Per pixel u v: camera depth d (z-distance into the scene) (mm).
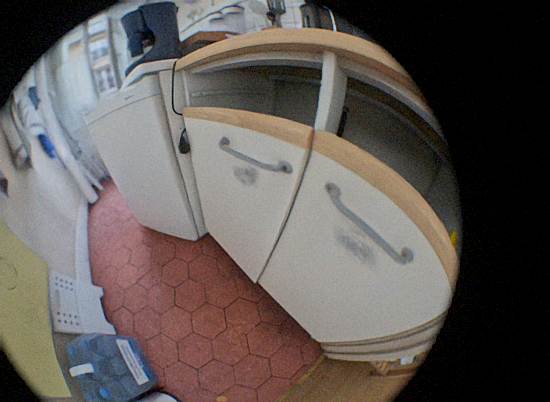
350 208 159
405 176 210
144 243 890
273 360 448
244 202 370
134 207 820
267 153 226
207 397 361
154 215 782
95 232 996
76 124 952
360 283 184
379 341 162
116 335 533
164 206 679
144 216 849
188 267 771
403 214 86
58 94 534
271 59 132
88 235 983
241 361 465
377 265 143
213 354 495
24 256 226
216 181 435
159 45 208
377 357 145
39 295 234
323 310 312
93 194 1244
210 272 744
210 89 341
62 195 789
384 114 172
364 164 112
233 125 249
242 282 696
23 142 226
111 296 670
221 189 436
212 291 680
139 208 795
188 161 520
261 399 333
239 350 498
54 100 545
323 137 142
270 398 329
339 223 187
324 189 184
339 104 130
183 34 452
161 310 630
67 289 437
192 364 467
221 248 828
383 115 178
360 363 300
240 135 251
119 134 412
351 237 176
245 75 352
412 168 169
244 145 259
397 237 102
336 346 339
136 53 197
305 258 296
